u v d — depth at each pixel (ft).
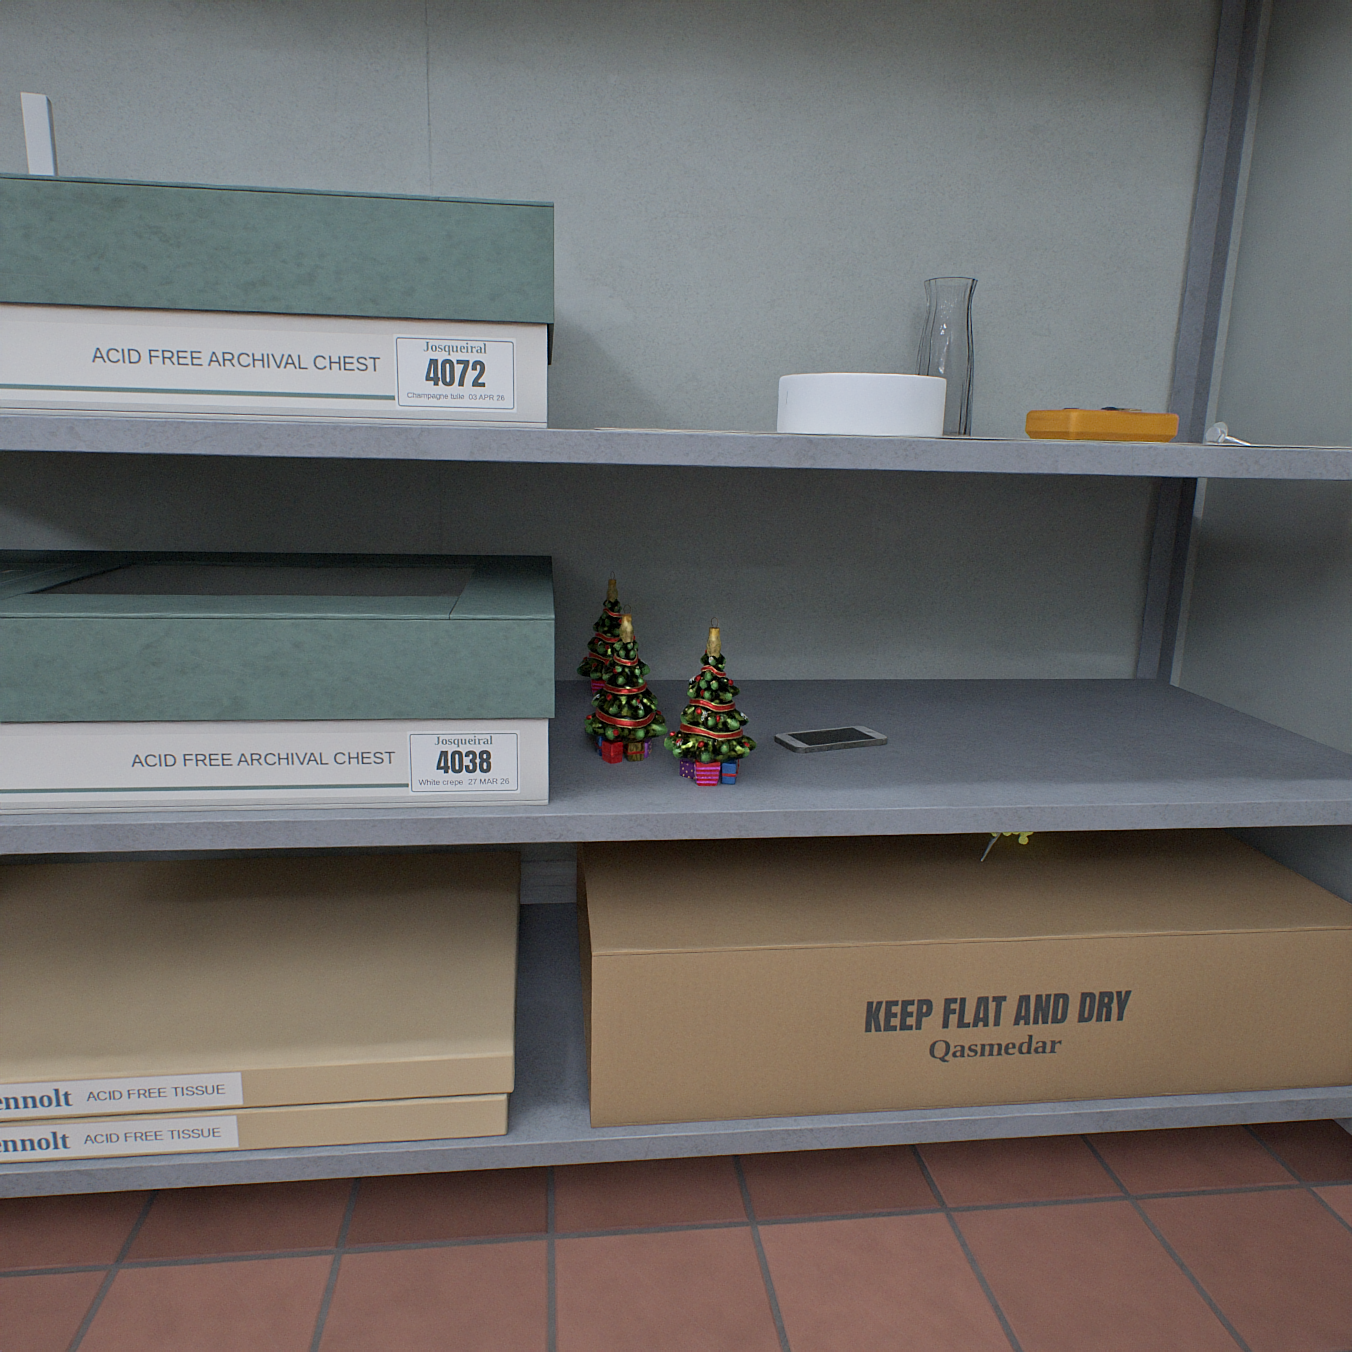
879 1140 3.489
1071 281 4.762
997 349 4.792
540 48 4.284
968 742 3.958
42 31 4.062
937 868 3.985
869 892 3.754
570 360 4.577
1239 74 4.554
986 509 4.958
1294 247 4.461
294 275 2.725
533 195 4.407
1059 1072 3.576
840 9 4.387
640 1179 3.745
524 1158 3.341
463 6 4.216
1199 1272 3.384
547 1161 3.354
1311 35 4.358
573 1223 3.527
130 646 2.888
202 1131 3.222
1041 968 3.473
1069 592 5.104
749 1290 3.266
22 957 3.821
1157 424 4.032
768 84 4.419
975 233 4.662
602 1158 3.376
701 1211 3.597
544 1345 3.049
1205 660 5.072
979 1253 3.440
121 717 2.929
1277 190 4.563
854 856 4.081
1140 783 3.516
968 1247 3.469
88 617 2.858
